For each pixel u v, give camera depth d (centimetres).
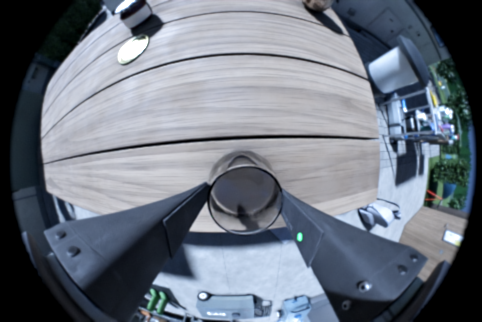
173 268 95.9
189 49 16.1
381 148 99.1
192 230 17.5
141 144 16.7
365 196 18.6
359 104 17.7
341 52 17.1
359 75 17.5
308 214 6.7
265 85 17.0
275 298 103.0
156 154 16.8
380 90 21.9
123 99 16.0
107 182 16.5
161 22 15.2
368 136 18.1
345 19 93.7
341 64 17.2
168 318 82.2
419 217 96.9
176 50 16.0
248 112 17.1
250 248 97.2
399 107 77.8
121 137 16.4
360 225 102.2
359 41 92.0
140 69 15.8
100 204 16.6
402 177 104.1
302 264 100.9
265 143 17.3
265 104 17.1
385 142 99.2
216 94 16.8
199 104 16.7
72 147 15.5
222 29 16.1
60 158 15.1
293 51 16.8
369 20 67.6
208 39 16.1
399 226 110.5
